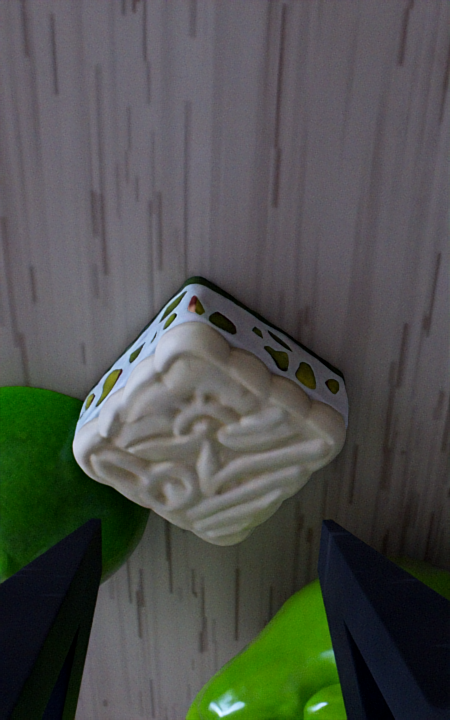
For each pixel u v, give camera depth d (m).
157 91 0.175
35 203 0.184
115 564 0.214
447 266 0.202
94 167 0.181
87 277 0.194
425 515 0.241
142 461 0.195
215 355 0.182
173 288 0.198
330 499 0.234
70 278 0.194
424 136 0.186
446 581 0.226
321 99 0.179
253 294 0.201
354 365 0.213
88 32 0.167
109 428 0.188
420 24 0.173
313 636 0.209
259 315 0.202
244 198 0.189
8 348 0.201
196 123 0.179
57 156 0.179
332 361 0.212
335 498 0.234
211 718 0.205
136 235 0.190
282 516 0.236
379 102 0.181
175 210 0.188
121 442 0.191
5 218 0.185
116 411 0.187
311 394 0.196
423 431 0.226
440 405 0.222
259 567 0.245
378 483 0.233
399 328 0.209
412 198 0.193
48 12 0.165
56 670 0.128
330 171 0.187
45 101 0.173
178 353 0.181
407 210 0.194
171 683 0.267
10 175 0.180
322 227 0.194
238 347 0.188
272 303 0.202
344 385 0.210
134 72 0.172
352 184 0.189
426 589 0.145
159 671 0.264
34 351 0.203
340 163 0.187
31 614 0.126
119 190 0.185
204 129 0.180
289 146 0.184
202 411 0.189
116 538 0.209
